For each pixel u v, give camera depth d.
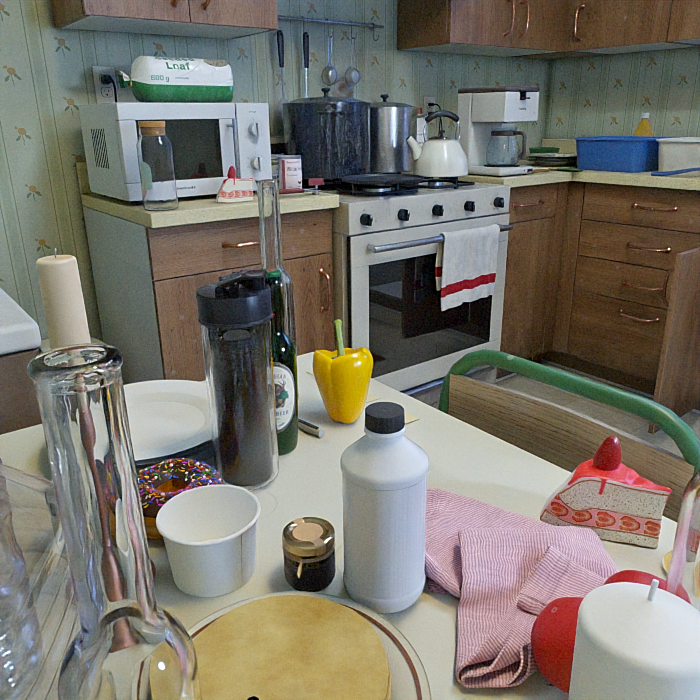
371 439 0.489
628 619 0.337
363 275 2.058
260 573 0.577
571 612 0.435
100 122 1.810
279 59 2.334
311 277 2.041
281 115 2.389
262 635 0.457
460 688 0.458
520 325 2.786
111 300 2.082
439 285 2.223
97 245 2.072
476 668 0.464
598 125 3.183
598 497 0.603
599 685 0.337
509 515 0.634
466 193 2.254
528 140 3.374
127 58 2.081
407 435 0.822
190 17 1.865
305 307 2.058
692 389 2.310
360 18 2.566
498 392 0.861
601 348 2.779
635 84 2.994
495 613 0.516
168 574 0.577
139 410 0.844
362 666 0.430
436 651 0.490
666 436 2.385
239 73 2.322
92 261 2.160
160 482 0.653
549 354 3.087
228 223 1.816
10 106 1.919
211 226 1.787
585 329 2.822
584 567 0.546
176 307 1.787
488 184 2.422
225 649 0.446
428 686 0.439
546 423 0.820
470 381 0.889
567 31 2.876
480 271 2.302
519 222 2.598
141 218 1.693
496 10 2.578
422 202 2.138
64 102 2.003
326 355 0.827
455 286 2.233
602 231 2.655
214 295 0.630
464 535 0.570
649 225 2.491
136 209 1.716
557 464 0.821
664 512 0.704
